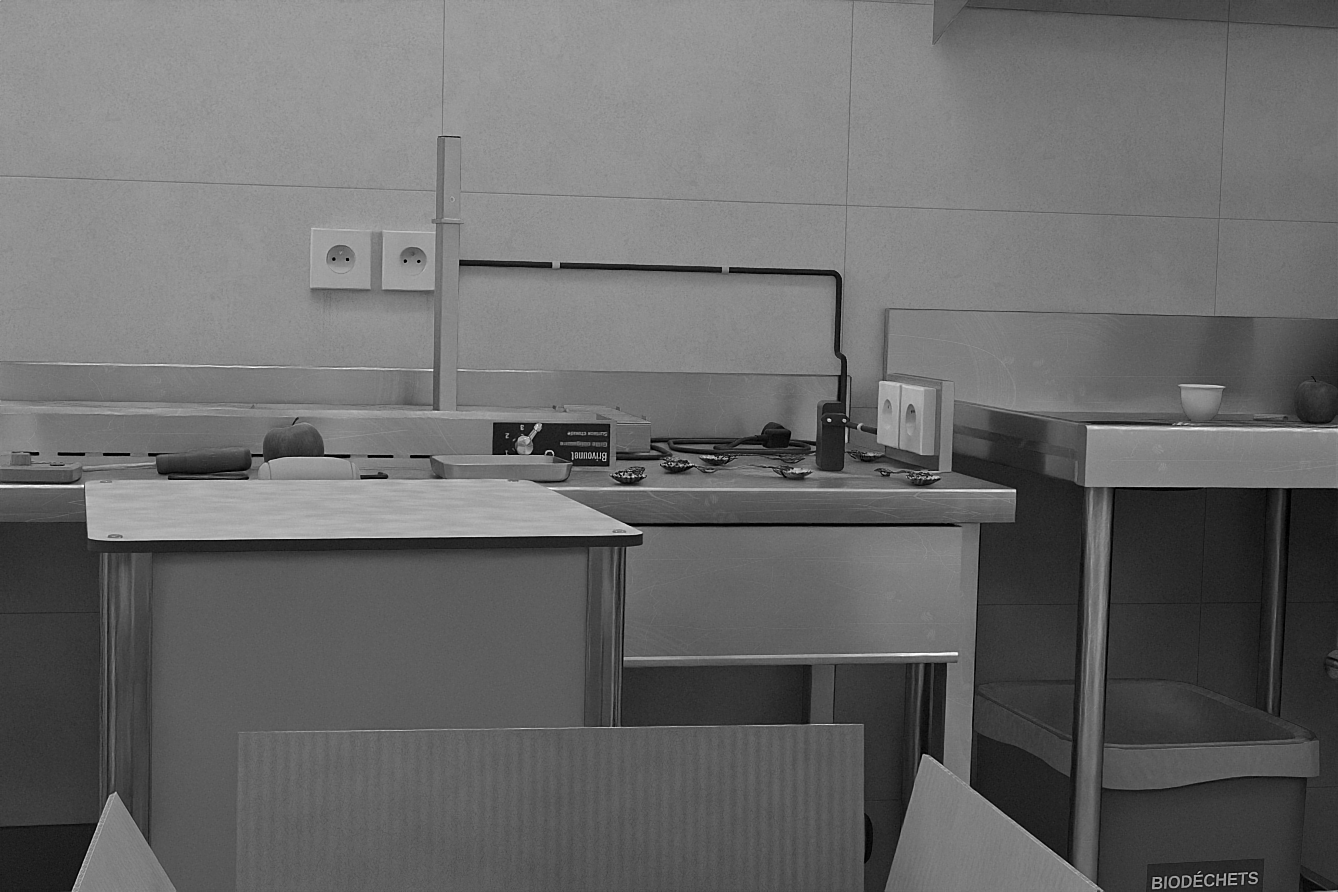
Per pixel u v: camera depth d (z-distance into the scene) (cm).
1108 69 305.6
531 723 162.6
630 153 291.5
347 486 193.8
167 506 173.4
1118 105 306.4
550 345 291.4
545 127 288.6
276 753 111.3
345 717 158.2
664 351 295.0
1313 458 234.3
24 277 275.5
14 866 265.8
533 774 113.7
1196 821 248.7
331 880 111.5
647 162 292.1
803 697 297.6
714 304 296.0
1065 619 311.8
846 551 231.7
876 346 301.7
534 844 113.6
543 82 288.0
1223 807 249.4
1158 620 315.0
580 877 114.0
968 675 239.1
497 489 194.7
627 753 114.7
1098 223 307.4
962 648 238.6
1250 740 268.5
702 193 294.2
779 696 303.2
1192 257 311.1
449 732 113.0
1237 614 317.8
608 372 289.6
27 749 280.9
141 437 231.5
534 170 288.8
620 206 291.8
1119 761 244.8
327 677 157.5
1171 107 308.2
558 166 289.5
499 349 289.9
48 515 211.7
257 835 110.9
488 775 113.3
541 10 287.1
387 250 283.6
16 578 278.7
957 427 269.2
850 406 297.7
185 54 277.4
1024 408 304.0
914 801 114.8
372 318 285.8
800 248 297.9
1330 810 324.1
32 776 281.4
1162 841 247.8
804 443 286.1
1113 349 306.2
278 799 111.2
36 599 279.4
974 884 103.4
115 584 152.0
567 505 182.3
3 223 274.4
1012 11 301.7
